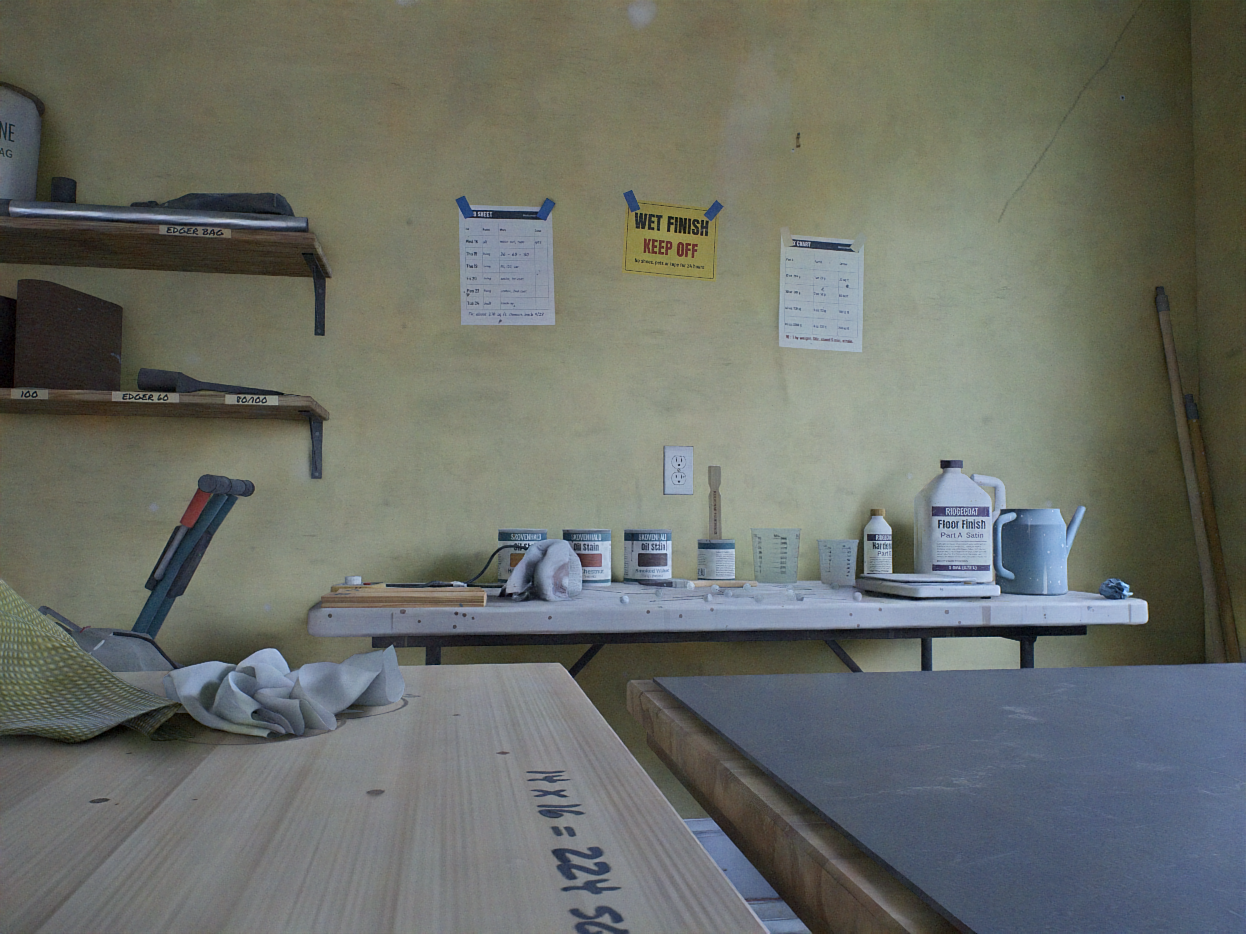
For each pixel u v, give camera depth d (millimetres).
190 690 437
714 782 374
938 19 2507
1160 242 2591
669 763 492
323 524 2181
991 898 232
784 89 2424
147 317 2136
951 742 392
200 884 248
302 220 1924
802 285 2405
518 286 2281
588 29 2342
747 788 339
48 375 1816
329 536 2182
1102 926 216
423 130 2261
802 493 2383
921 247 2469
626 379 2319
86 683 444
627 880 252
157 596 1823
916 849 266
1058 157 2549
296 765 365
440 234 2257
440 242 2256
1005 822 289
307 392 2188
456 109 2277
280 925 223
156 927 222
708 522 2338
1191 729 418
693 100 2381
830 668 2374
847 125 2449
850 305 2425
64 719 420
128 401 1843
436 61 2274
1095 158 2569
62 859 265
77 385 1894
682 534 2325
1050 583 1920
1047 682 535
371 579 2194
